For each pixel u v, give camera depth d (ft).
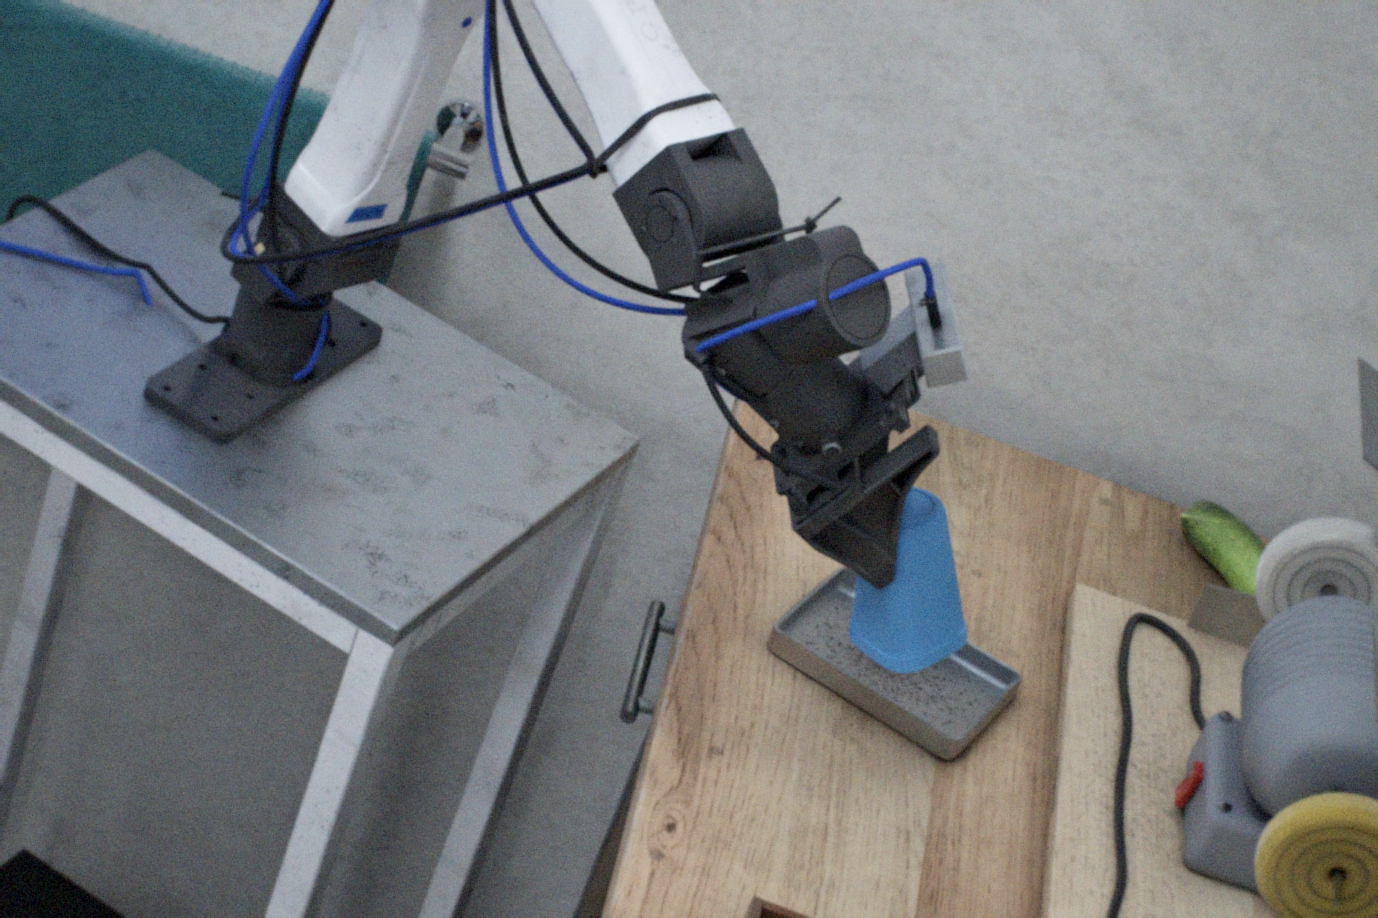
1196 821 7.055
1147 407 8.446
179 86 8.052
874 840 6.943
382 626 6.808
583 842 9.431
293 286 7.094
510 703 8.006
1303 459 8.460
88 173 8.229
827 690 7.316
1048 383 8.451
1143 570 8.120
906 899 6.819
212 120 8.086
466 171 8.086
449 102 8.257
